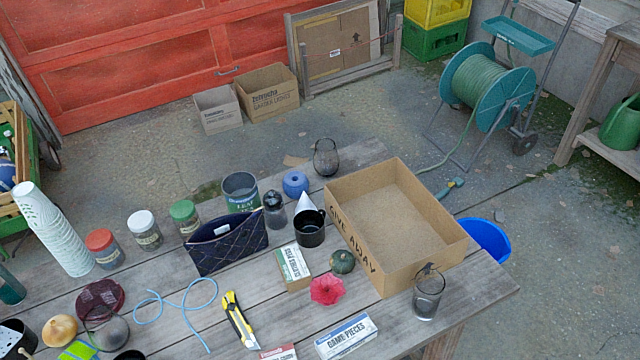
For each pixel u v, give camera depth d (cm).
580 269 212.3
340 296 117.3
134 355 107.4
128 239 139.1
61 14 263.7
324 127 299.8
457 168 264.9
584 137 241.6
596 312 196.8
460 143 254.5
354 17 318.5
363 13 320.0
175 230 140.5
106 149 297.4
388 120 300.9
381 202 142.9
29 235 248.4
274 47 342.5
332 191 137.9
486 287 119.9
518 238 227.0
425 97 316.7
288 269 121.8
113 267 131.9
